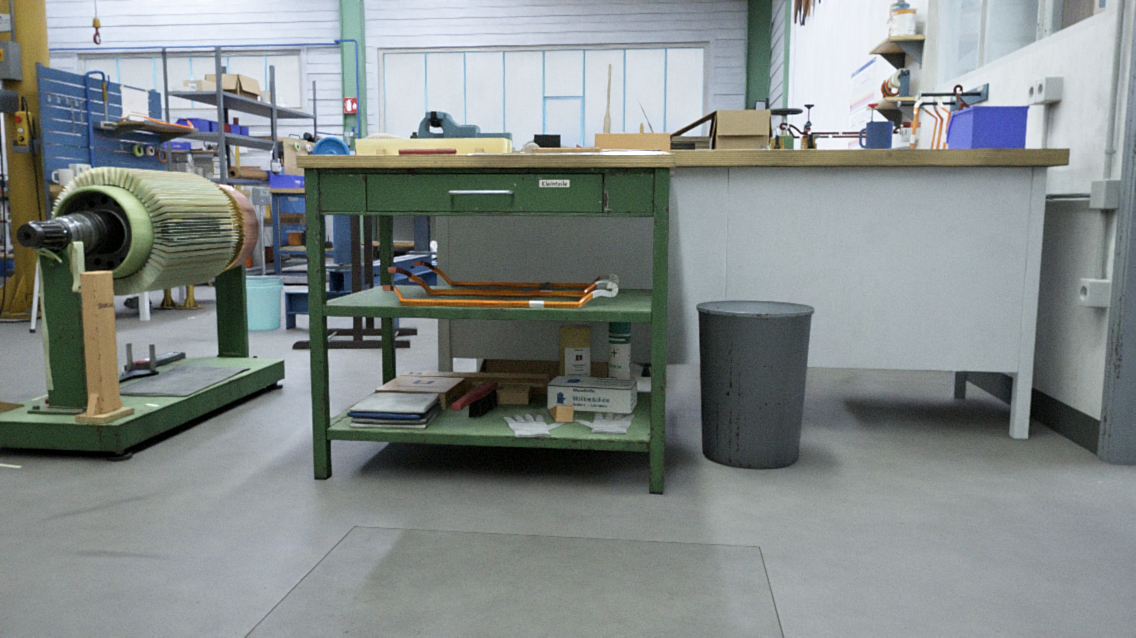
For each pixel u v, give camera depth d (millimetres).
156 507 1963
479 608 1474
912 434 2627
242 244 3083
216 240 2869
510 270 2711
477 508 1965
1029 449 2467
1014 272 2528
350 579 1587
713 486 2127
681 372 3609
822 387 3316
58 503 1987
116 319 5236
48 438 2318
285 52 11495
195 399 2668
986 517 1920
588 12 10913
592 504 1994
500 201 2030
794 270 2604
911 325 2582
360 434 2143
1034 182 2487
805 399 3105
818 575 1612
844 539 1788
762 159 2533
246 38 11493
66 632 1385
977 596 1527
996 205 2511
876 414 2882
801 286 2608
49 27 11817
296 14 11371
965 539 1791
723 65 10792
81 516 1904
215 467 2266
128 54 11764
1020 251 2519
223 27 11531
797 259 2599
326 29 11347
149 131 6153
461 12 11106
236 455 2377
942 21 4037
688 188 2613
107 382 2333
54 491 2070
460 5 11097
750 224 2603
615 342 2487
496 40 11092
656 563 1664
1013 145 2505
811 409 2950
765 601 1504
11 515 1909
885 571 1631
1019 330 2546
